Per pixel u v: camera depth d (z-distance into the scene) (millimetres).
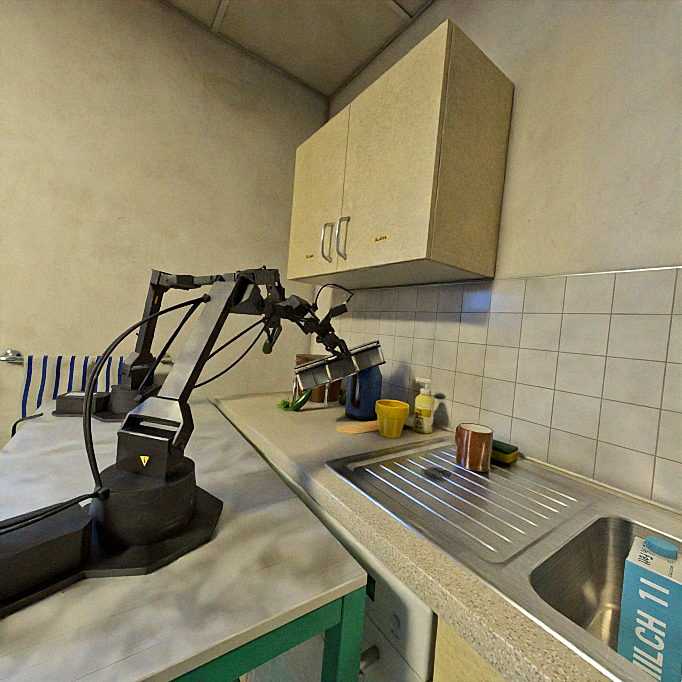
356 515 556
